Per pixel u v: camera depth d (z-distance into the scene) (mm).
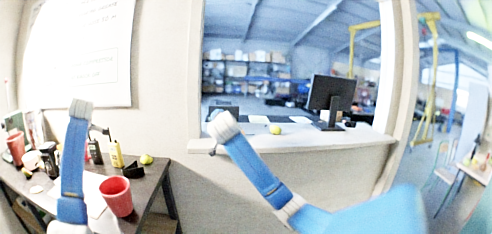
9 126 328
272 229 1014
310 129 975
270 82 9532
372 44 8078
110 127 708
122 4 548
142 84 681
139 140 746
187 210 888
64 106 617
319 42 9238
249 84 9427
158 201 852
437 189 1404
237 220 949
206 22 7448
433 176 1741
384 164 1013
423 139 2677
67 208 179
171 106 726
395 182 1857
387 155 993
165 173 691
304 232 314
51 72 545
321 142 789
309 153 877
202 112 5352
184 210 886
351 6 5159
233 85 9337
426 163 2202
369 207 184
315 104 973
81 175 243
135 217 398
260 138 817
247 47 9735
